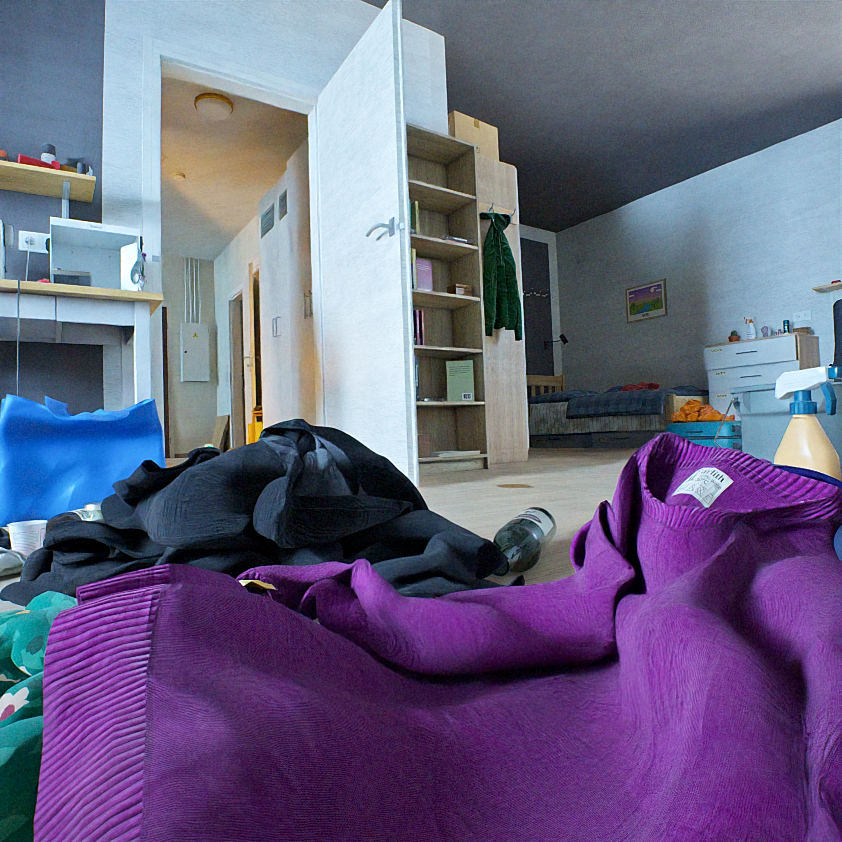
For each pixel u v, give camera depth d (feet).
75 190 7.237
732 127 15.208
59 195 7.351
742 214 17.051
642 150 16.487
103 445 5.457
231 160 16.238
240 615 1.142
